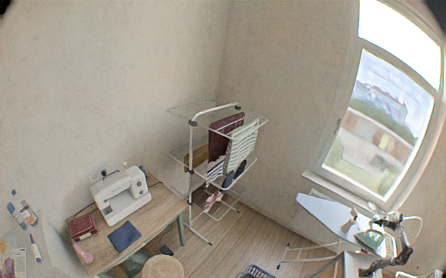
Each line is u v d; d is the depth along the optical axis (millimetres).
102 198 745
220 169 1381
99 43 583
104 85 745
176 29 943
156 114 1195
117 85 819
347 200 1197
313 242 1627
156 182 1258
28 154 432
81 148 764
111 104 842
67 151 679
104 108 811
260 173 1800
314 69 1050
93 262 587
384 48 604
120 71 790
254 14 1108
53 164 607
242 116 1308
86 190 876
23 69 251
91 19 453
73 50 475
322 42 901
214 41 1312
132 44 757
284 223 1830
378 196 1067
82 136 745
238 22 1233
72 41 440
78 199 828
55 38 341
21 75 254
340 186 1348
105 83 744
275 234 1741
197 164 1569
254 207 2045
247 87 1496
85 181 853
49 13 211
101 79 710
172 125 1397
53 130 558
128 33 692
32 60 281
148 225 916
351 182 1246
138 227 885
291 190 1623
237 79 1523
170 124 1371
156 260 949
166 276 861
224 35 1372
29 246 300
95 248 666
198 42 1174
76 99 627
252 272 1320
